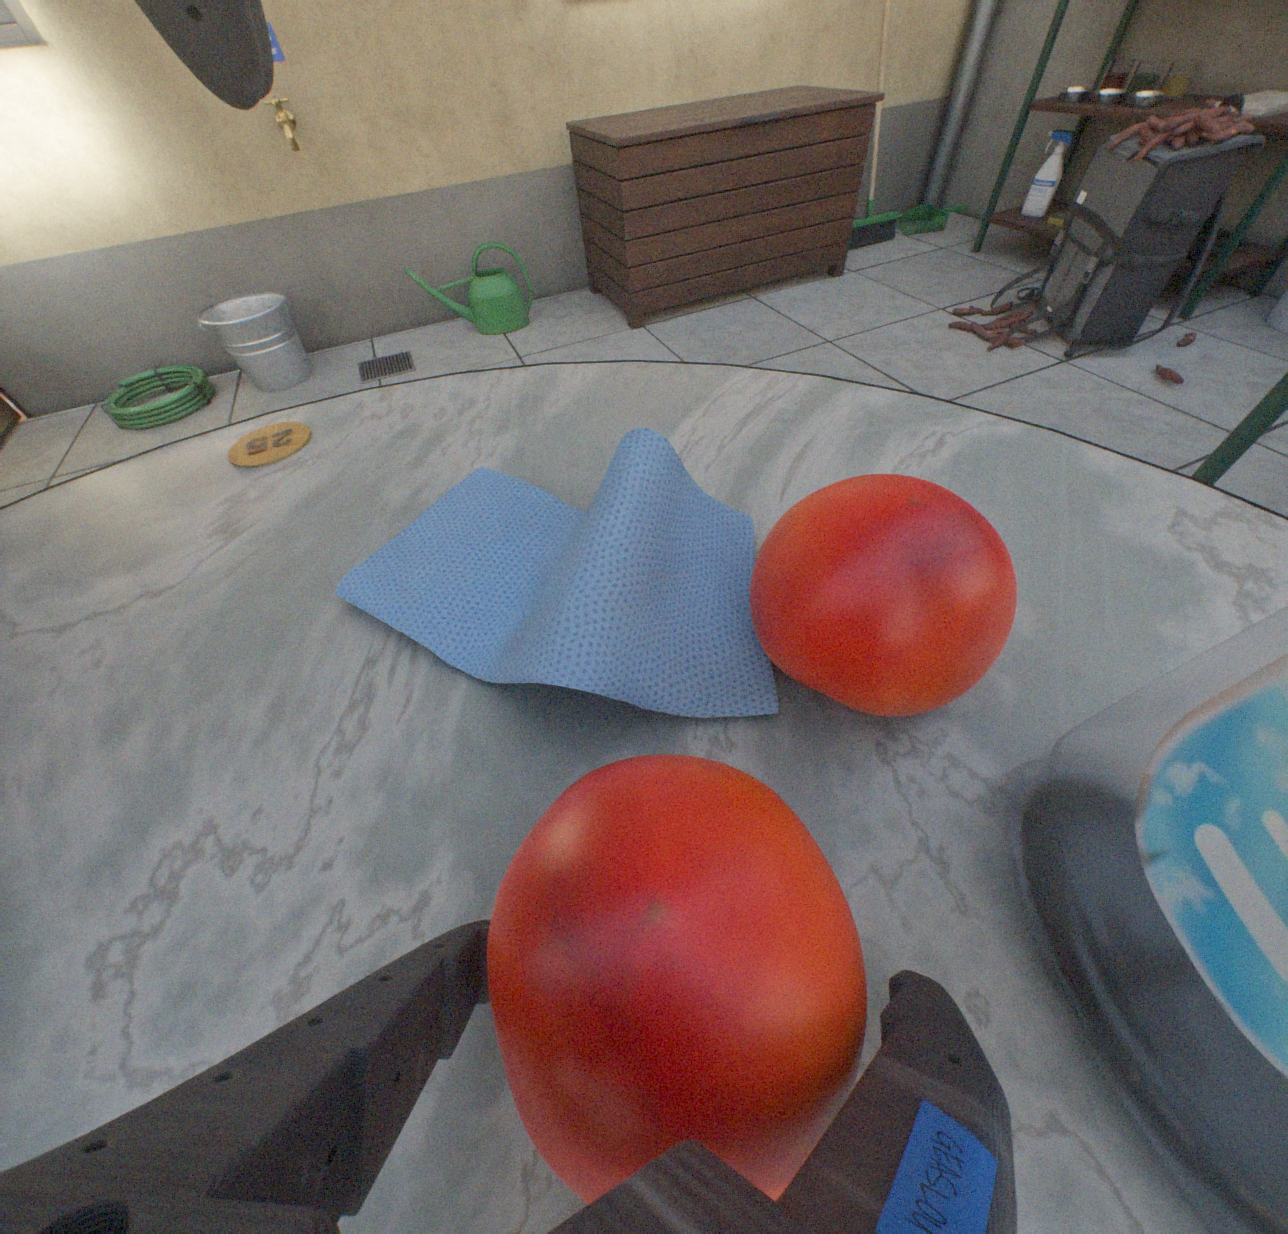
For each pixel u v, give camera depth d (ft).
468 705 0.461
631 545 0.416
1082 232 5.336
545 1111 0.194
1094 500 0.575
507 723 0.446
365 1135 0.193
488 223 6.860
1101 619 0.471
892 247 8.085
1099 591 0.492
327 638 0.525
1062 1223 0.248
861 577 0.333
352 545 0.618
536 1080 0.196
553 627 0.393
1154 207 4.618
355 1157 0.192
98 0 4.638
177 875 0.383
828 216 6.775
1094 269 5.109
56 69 4.786
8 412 6.100
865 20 7.052
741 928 0.200
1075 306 5.436
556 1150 0.194
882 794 0.384
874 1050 0.293
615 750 0.423
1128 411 4.740
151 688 0.499
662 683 0.417
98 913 0.370
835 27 6.969
